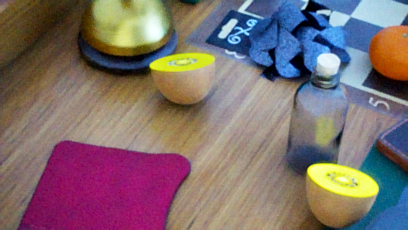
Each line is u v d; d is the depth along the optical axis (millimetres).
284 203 633
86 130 681
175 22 788
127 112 698
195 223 616
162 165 650
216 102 711
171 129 686
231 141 678
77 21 784
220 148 672
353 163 666
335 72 599
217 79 732
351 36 782
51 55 747
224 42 768
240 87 726
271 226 617
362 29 791
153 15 718
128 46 713
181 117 696
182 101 689
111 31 711
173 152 667
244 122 695
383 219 513
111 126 686
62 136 675
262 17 798
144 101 709
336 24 795
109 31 711
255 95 719
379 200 638
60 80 724
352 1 822
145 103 707
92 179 636
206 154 667
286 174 655
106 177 639
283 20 741
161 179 639
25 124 684
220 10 804
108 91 716
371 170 660
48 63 739
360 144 681
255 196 637
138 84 724
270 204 632
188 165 652
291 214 626
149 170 646
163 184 636
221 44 766
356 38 780
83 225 605
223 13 801
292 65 745
